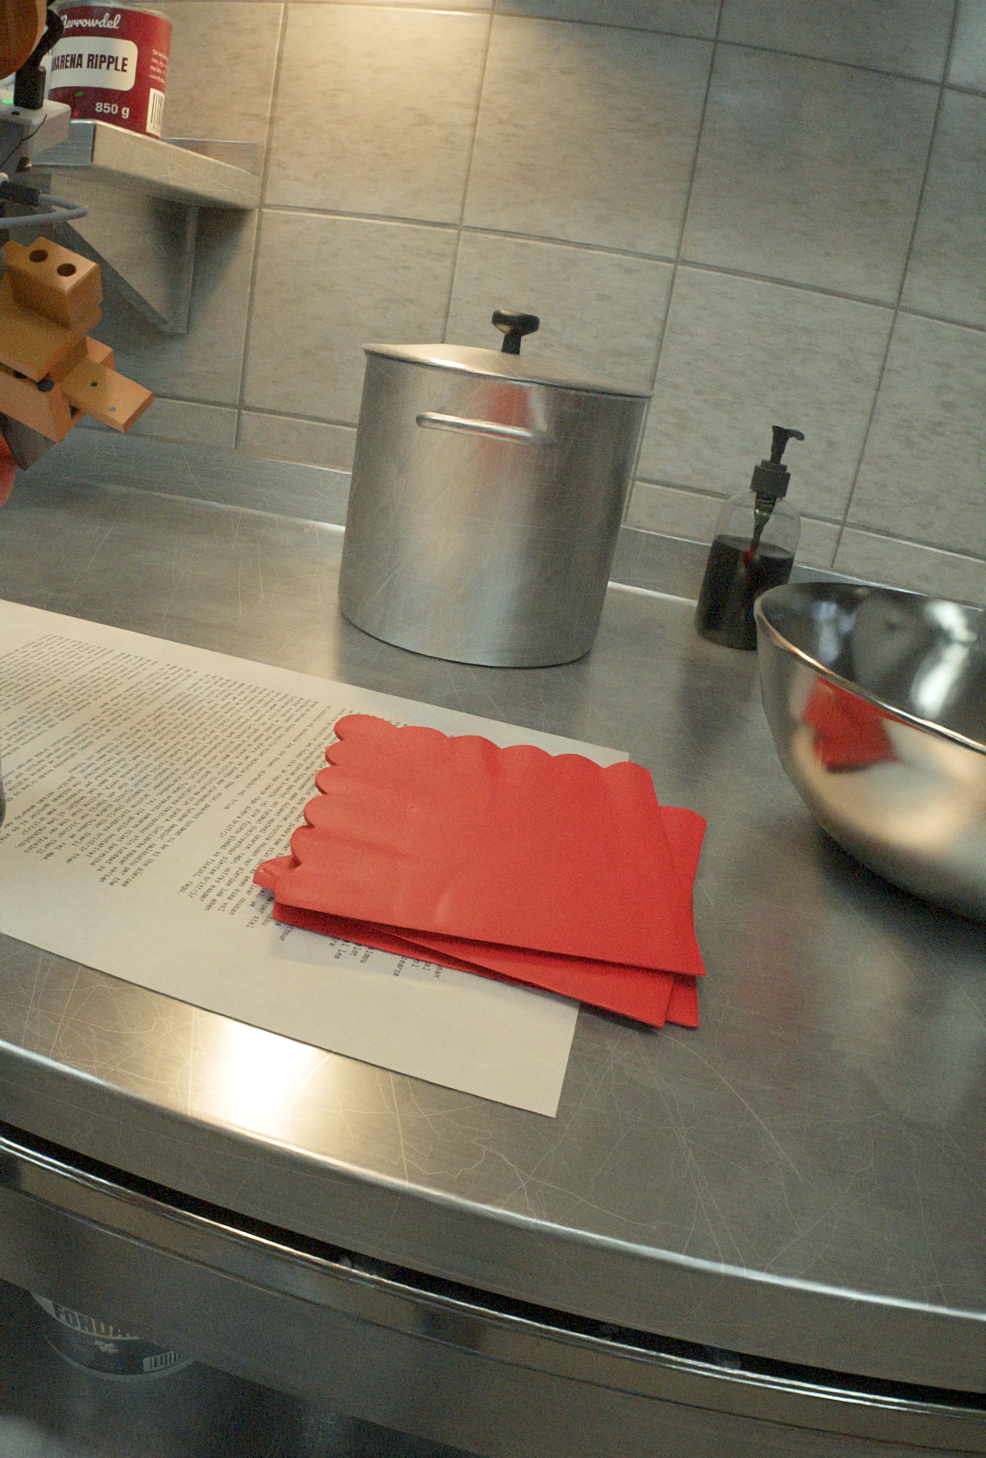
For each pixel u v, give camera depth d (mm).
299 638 651
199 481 964
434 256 858
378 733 488
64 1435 706
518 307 856
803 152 747
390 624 655
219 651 609
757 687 696
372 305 888
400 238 859
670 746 572
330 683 584
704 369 835
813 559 868
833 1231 255
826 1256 247
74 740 470
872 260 764
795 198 763
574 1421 326
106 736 479
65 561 738
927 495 820
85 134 603
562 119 787
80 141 606
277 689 565
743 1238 251
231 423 964
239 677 573
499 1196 258
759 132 750
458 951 349
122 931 341
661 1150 281
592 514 630
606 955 351
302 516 950
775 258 785
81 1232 355
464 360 596
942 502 819
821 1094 310
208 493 966
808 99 730
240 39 824
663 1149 281
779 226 775
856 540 851
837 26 701
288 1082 288
